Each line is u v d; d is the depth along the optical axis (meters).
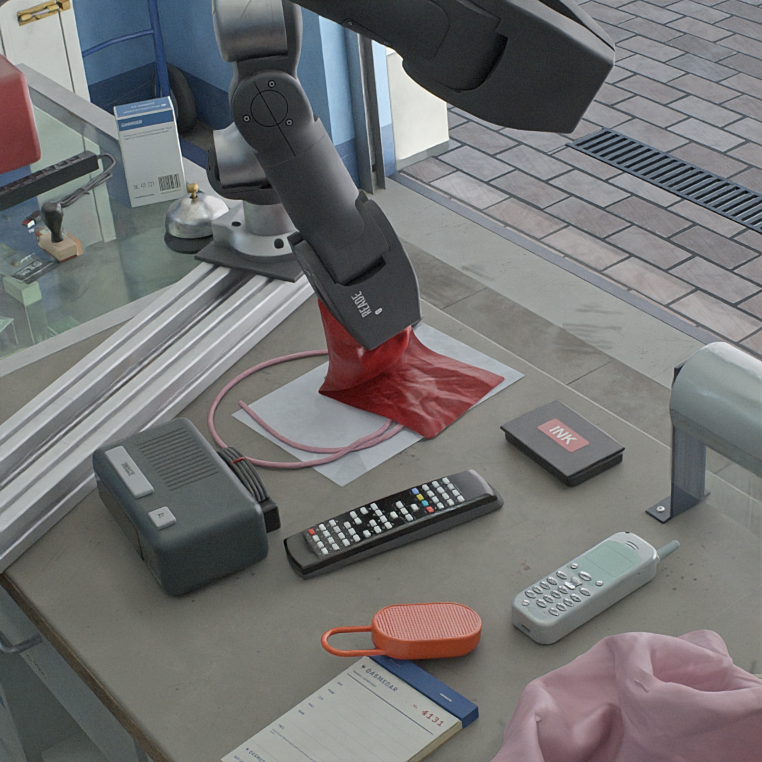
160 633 1.280
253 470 1.367
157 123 1.872
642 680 1.036
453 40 0.969
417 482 1.418
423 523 1.340
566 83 0.988
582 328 3.304
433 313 1.655
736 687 1.138
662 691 1.027
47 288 2.550
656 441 1.436
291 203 1.370
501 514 1.370
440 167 3.990
